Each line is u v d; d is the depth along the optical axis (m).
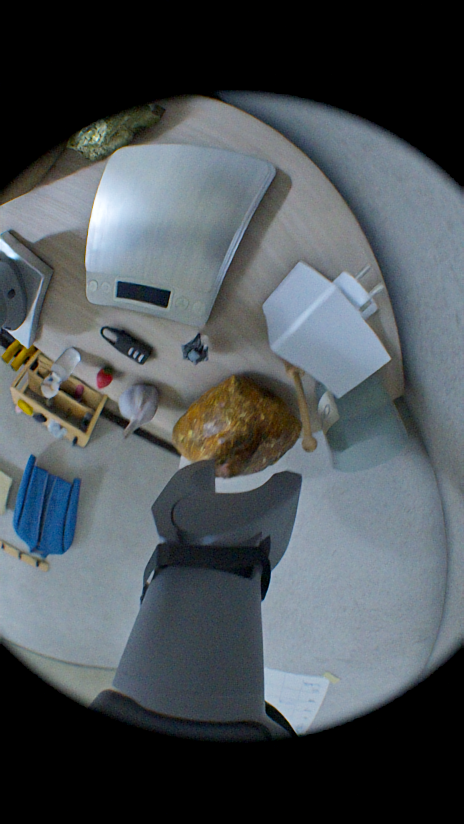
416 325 0.117
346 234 0.092
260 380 0.234
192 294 0.140
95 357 0.206
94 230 0.075
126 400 0.217
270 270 0.132
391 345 0.170
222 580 0.071
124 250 0.097
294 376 0.183
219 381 0.239
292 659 0.144
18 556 0.484
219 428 0.202
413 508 0.188
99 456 1.456
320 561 0.251
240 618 0.053
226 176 0.057
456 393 0.087
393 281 0.113
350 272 0.120
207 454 0.222
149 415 0.238
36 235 0.058
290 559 0.287
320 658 0.121
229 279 0.141
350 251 0.104
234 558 0.082
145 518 1.559
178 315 0.156
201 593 0.061
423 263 0.055
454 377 0.084
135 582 1.166
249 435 0.201
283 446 0.230
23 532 0.621
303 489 0.348
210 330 0.183
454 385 0.087
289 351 0.113
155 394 0.233
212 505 0.115
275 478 0.152
